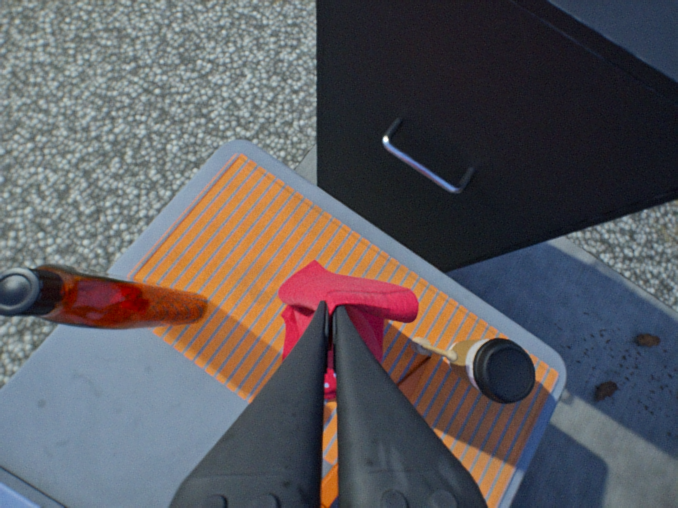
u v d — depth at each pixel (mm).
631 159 275
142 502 353
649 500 1104
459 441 393
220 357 388
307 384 83
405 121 408
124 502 351
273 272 415
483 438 396
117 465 358
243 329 397
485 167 391
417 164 399
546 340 1191
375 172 569
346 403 77
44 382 369
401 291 156
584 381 1171
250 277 411
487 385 305
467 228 541
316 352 99
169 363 385
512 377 311
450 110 349
